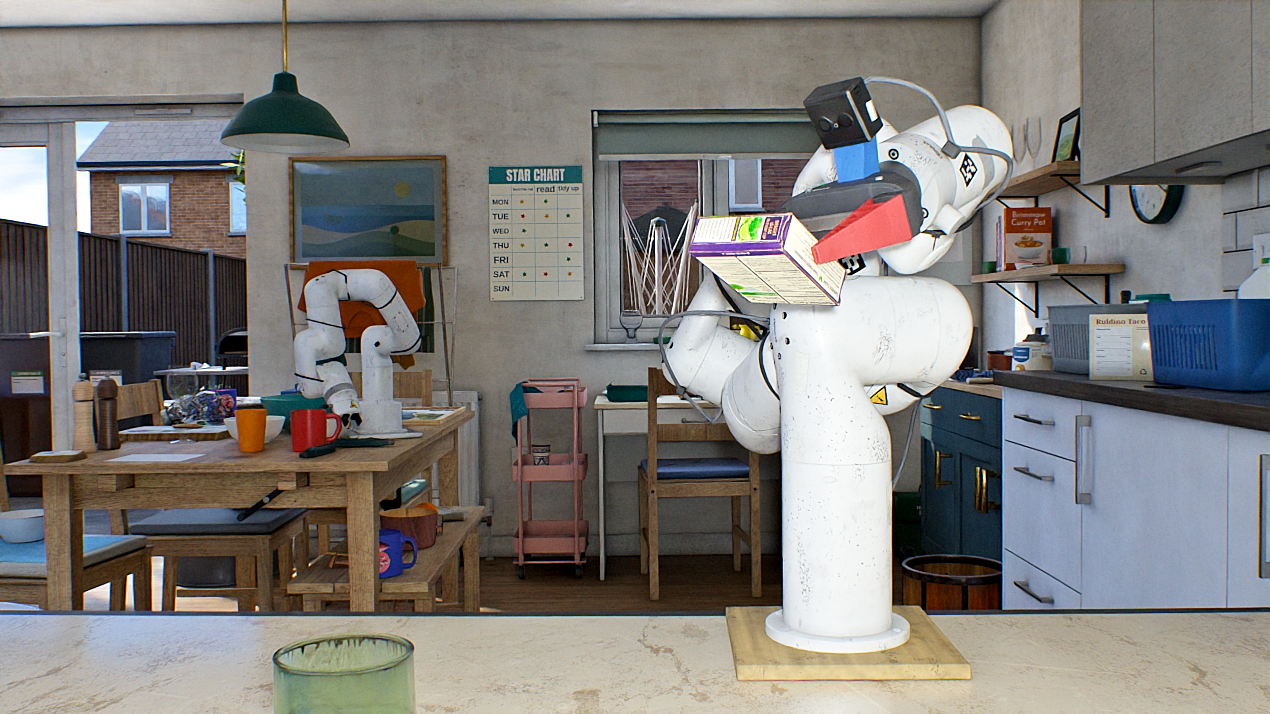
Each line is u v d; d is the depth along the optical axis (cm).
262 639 101.9
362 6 468.9
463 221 495.8
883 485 94.2
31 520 290.6
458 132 494.8
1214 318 204.4
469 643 100.2
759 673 88.7
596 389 498.0
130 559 296.2
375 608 252.2
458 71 494.2
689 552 498.6
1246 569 177.4
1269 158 259.3
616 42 494.6
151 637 102.7
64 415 519.0
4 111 513.8
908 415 499.6
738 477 426.7
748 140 501.9
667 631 103.5
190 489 251.5
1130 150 263.7
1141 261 342.5
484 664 93.9
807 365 92.8
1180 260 318.0
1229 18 219.0
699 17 492.4
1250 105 212.1
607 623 106.5
